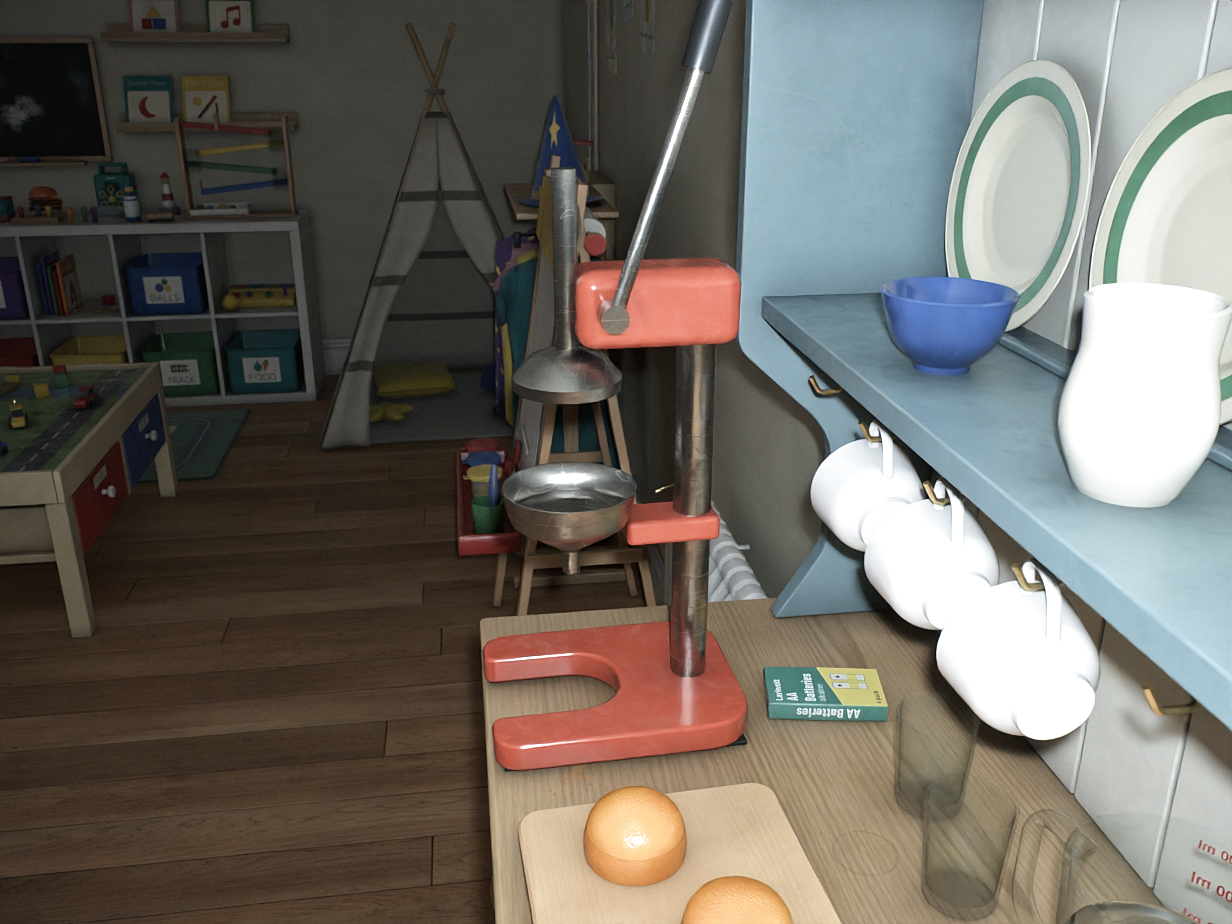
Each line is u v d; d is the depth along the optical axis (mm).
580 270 836
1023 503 552
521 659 1003
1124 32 745
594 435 3063
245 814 2203
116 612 2980
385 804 2233
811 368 1036
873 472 810
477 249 4246
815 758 910
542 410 2317
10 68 4469
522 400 2753
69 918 1941
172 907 1966
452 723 2499
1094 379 535
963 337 734
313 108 4705
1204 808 704
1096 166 786
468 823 2179
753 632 1104
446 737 2449
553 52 4771
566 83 4748
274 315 4586
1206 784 700
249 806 2226
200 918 1941
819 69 939
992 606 610
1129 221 713
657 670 981
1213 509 546
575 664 1013
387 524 3527
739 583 1672
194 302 4537
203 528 3495
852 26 930
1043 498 559
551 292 2352
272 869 2057
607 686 1011
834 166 971
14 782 2296
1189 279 673
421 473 3944
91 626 2857
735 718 914
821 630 1108
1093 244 794
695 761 906
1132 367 521
